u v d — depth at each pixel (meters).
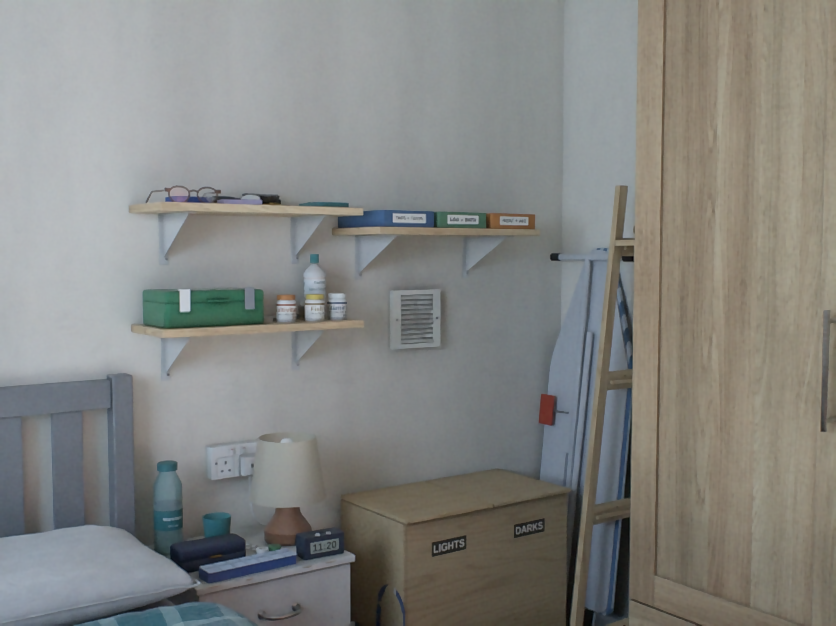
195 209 2.319
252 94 2.627
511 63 3.151
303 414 2.772
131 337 2.469
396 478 2.974
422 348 3.005
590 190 3.207
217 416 2.618
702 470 2.128
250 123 2.628
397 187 2.918
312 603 2.373
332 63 2.765
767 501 1.998
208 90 2.553
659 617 2.233
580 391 3.141
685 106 2.127
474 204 3.094
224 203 2.418
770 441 1.987
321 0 2.734
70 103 2.350
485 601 2.755
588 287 3.134
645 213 2.220
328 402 2.819
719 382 2.083
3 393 2.243
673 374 2.182
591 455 2.885
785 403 1.955
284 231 2.706
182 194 2.527
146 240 2.478
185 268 2.543
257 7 2.622
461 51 3.031
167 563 2.053
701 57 2.087
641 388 2.250
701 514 2.135
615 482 3.014
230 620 1.851
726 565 2.086
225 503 2.646
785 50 1.924
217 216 2.587
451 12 3.000
